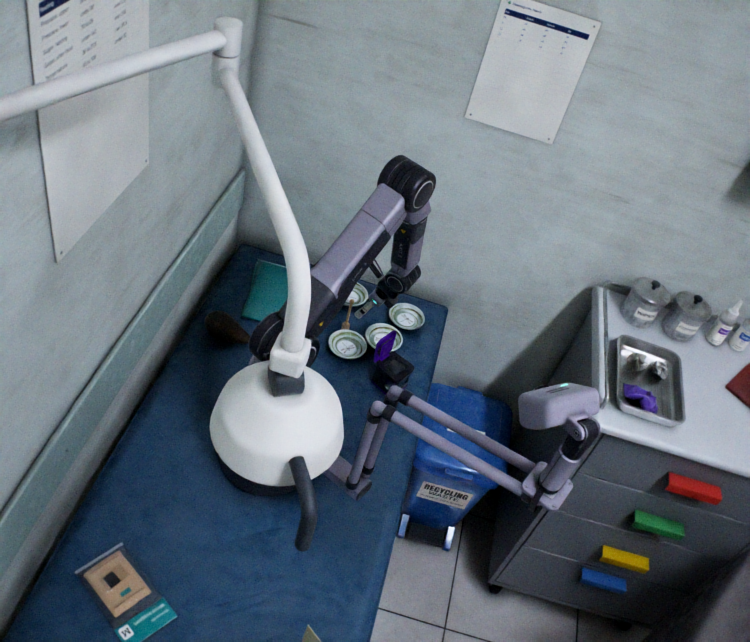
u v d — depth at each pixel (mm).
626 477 1551
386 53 1532
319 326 1221
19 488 1080
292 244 591
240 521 1360
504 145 1613
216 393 1566
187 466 1421
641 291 1632
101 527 1290
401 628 1972
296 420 664
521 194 1687
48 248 970
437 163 1686
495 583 1986
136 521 1314
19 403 1018
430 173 1210
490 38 1452
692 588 1788
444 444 1012
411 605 2028
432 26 1468
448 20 1451
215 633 1200
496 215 1743
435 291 1950
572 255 1767
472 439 1031
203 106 1402
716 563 1691
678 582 1783
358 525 1406
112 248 1188
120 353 1338
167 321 1611
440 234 1821
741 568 1473
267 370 689
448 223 1792
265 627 1225
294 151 1756
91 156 1001
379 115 1637
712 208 1587
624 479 1557
